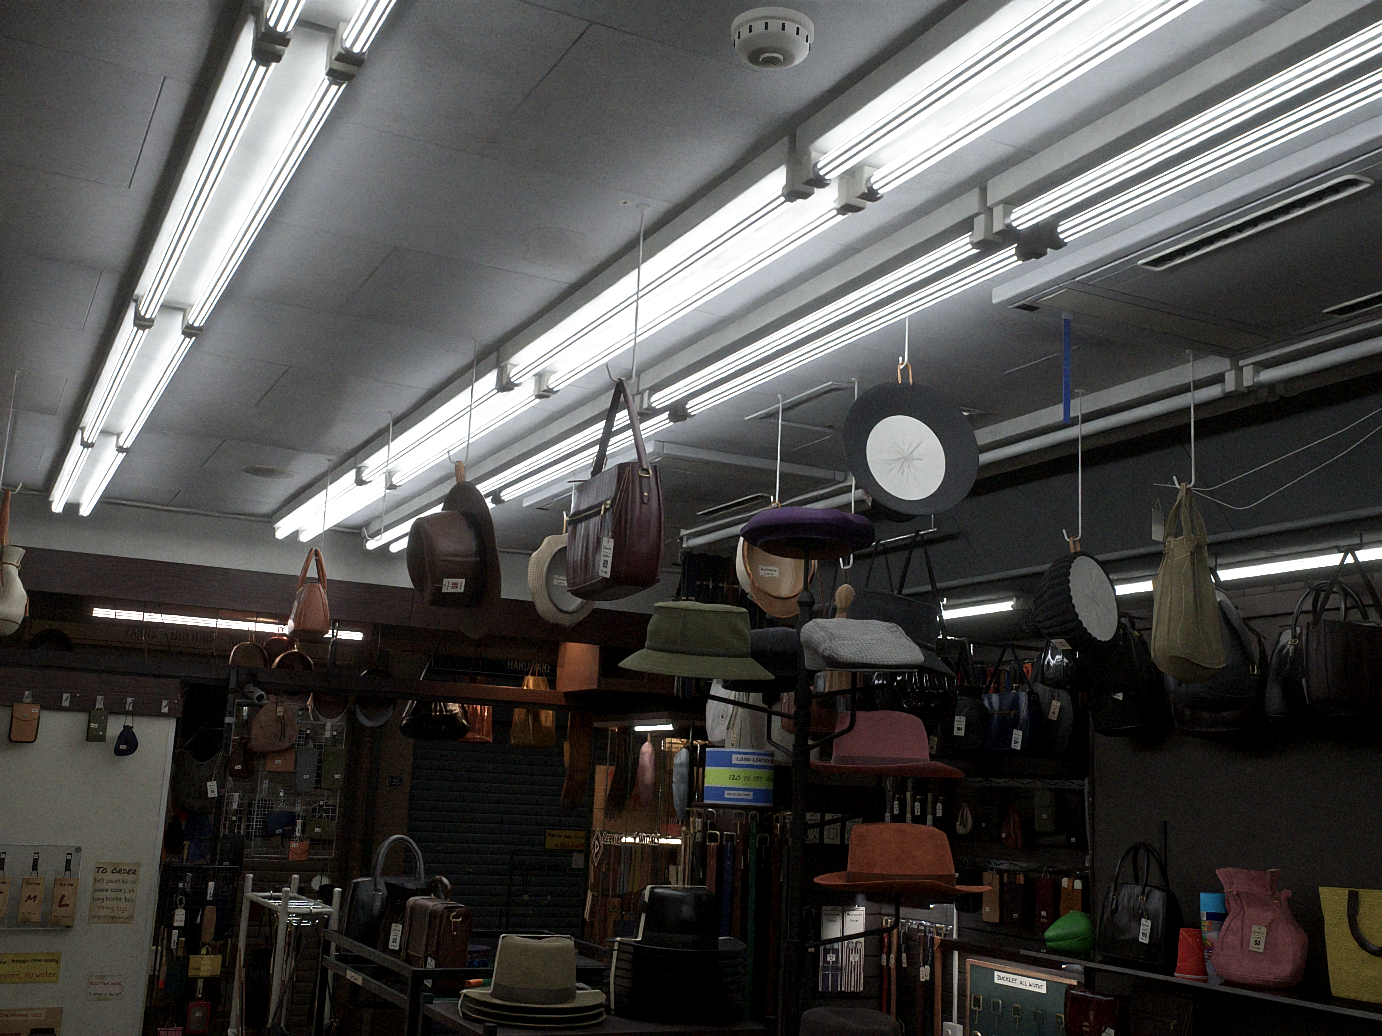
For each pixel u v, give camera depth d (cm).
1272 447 323.0
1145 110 195.1
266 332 320.3
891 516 276.9
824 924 543.8
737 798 503.8
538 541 573.1
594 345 303.5
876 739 274.9
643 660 272.6
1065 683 382.1
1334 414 306.2
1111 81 193.0
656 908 306.2
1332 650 311.4
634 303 263.4
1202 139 189.9
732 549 532.8
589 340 300.3
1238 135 197.4
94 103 214.6
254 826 576.4
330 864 1065.9
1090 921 401.2
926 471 274.3
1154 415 319.8
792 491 441.1
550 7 181.6
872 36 184.6
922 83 187.2
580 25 185.4
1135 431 336.1
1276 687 358.0
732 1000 300.6
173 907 523.4
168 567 542.6
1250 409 321.5
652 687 635.6
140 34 193.8
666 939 302.8
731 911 494.0
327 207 248.5
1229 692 348.9
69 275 290.0
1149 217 235.7
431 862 1099.1
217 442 429.0
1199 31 180.0
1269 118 192.3
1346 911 328.2
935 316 287.8
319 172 234.4
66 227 264.3
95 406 376.5
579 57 193.5
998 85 186.8
